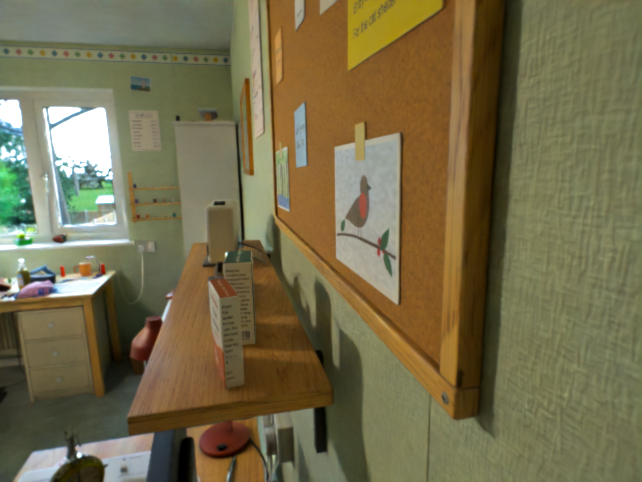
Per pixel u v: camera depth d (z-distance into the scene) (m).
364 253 0.317
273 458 1.471
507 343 0.175
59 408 2.709
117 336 3.280
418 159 0.224
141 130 3.211
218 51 3.234
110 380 3.047
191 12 2.439
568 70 0.136
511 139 0.165
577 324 0.139
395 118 0.250
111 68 3.092
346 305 0.415
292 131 0.610
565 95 0.138
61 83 3.038
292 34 0.562
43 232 3.328
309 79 0.476
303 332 0.548
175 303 0.673
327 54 0.393
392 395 0.307
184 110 3.257
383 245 0.277
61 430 2.483
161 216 3.366
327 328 0.505
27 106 3.145
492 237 0.180
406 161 0.238
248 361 0.470
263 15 0.946
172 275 3.473
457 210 0.179
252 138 1.512
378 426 0.343
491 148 0.171
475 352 0.188
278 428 0.874
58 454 1.197
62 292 2.701
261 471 1.113
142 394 0.407
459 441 0.218
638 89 0.114
